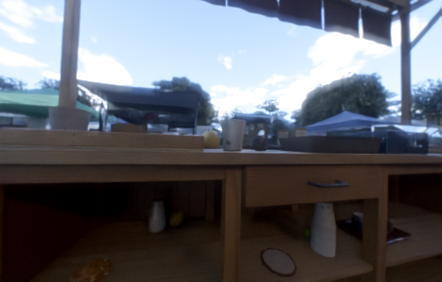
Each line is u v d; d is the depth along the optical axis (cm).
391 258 49.7
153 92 301.6
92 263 41.5
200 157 31.0
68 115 31.8
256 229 66.7
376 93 1492.4
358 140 43.8
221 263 37.0
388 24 116.6
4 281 32.7
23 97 308.9
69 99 63.9
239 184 35.9
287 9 97.4
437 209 86.6
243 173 36.7
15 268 34.9
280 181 36.5
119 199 70.2
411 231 66.4
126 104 380.7
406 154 46.3
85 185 59.1
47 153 25.4
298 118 3631.3
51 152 25.5
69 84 63.8
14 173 27.0
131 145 30.7
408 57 109.5
